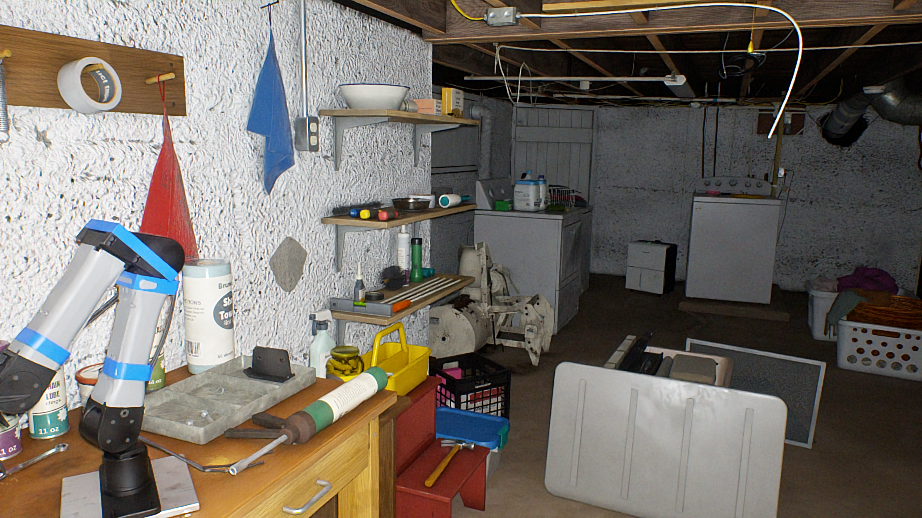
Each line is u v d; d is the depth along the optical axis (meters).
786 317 5.371
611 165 7.004
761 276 5.532
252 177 1.807
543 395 3.662
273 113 1.775
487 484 2.685
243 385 1.434
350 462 1.310
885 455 3.011
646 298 6.103
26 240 1.236
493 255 4.858
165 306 1.563
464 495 2.507
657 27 2.359
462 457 2.390
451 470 2.293
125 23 1.391
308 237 2.074
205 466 1.058
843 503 2.591
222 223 1.713
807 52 4.266
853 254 6.245
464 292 4.289
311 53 2.018
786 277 6.496
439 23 2.608
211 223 1.679
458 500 2.560
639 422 2.462
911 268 6.074
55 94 1.241
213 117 1.662
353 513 1.476
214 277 1.503
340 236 2.219
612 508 2.497
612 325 5.145
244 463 1.051
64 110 1.289
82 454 1.139
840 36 3.118
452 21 2.657
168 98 1.490
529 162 6.783
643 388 2.458
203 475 1.075
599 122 6.978
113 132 1.398
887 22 2.169
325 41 2.084
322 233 2.150
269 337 1.943
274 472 1.089
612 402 2.507
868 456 2.998
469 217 5.752
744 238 5.529
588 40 3.327
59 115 1.280
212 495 1.015
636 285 6.295
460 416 2.855
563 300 4.858
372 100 2.046
